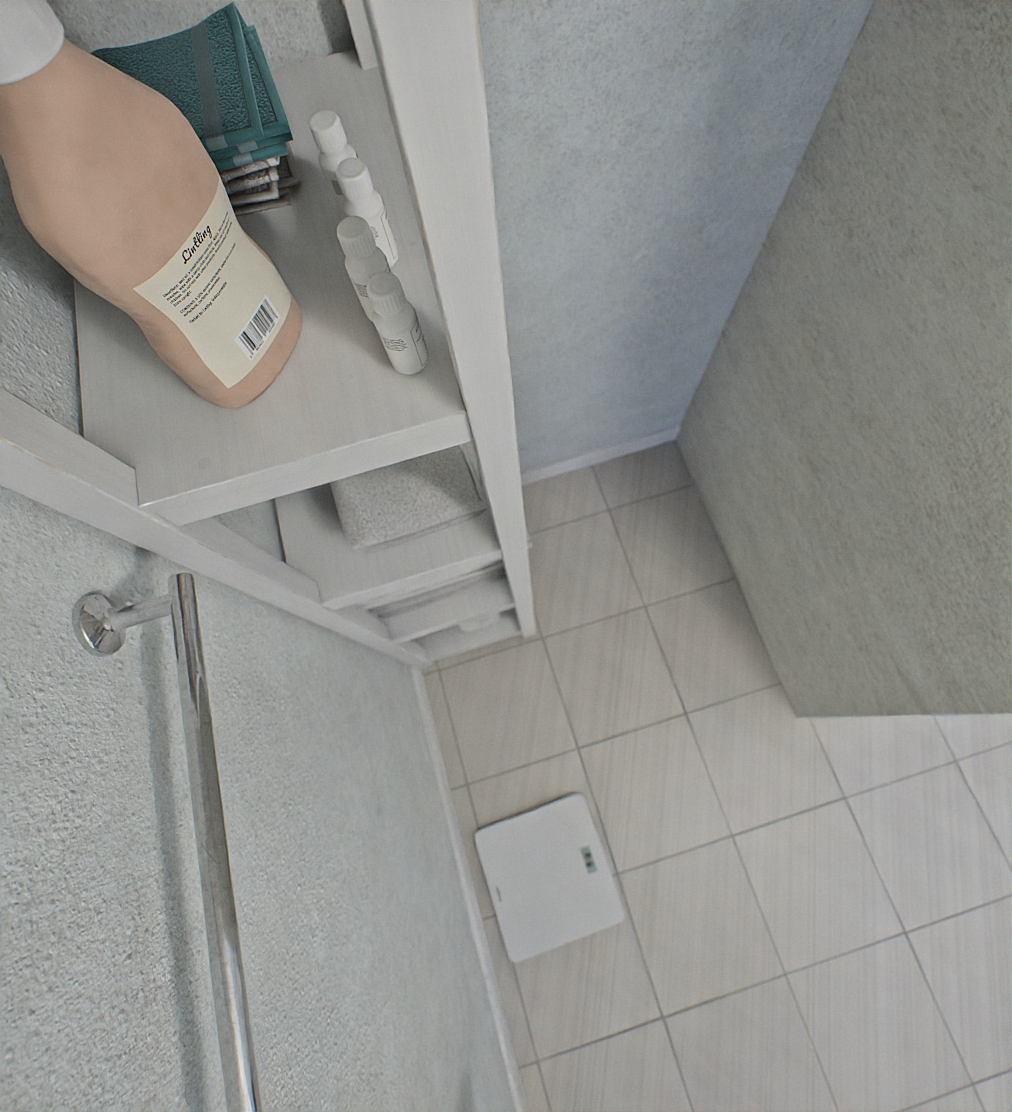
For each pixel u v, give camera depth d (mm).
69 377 483
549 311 1078
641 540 1709
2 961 291
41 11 249
